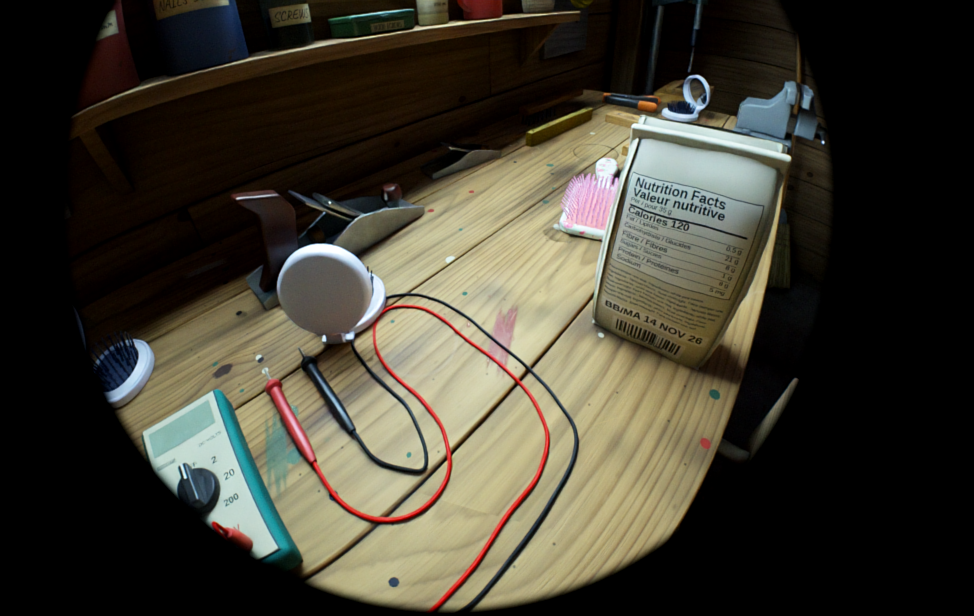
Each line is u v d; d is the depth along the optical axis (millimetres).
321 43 440
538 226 465
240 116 483
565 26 947
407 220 493
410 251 440
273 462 230
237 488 186
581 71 1132
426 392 277
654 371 271
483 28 586
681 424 230
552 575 163
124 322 355
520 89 929
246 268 434
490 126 843
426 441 243
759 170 191
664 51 1599
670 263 239
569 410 253
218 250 474
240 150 499
